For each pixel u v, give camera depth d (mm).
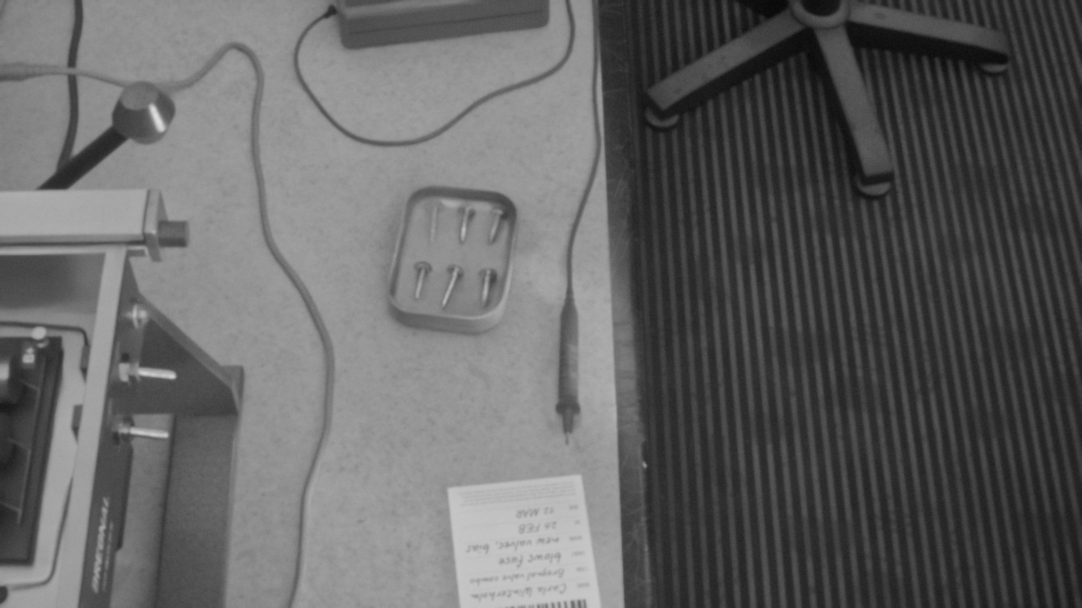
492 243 1209
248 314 1185
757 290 2167
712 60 2296
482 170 1252
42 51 1324
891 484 2011
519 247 1214
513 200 1209
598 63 1306
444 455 1122
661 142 2300
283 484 1111
